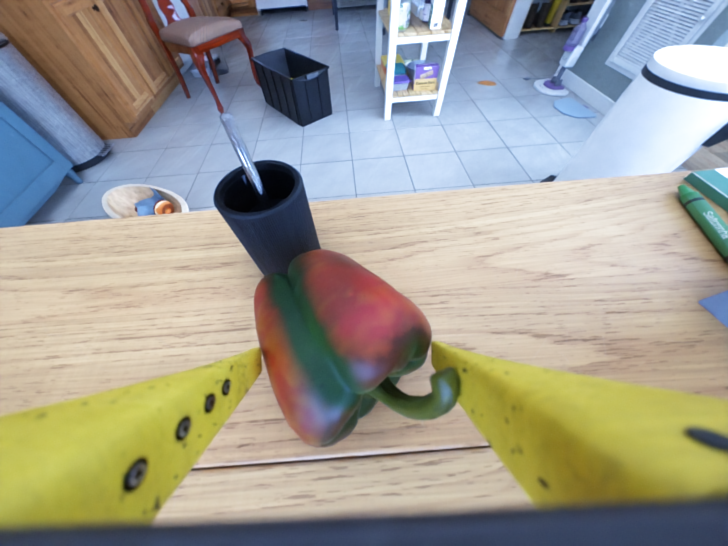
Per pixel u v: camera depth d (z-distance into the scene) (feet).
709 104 2.231
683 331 0.488
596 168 3.085
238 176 0.483
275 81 5.573
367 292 0.305
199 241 0.686
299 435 0.290
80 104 5.291
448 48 4.704
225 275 0.618
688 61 2.289
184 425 0.175
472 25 9.490
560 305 0.531
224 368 0.240
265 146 5.433
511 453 0.168
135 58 5.729
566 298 0.539
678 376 0.445
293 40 9.530
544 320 0.515
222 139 5.689
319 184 4.615
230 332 0.534
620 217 0.659
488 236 0.645
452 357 0.265
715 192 0.667
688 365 0.454
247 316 0.553
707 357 0.460
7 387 0.493
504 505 0.364
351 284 0.319
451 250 0.626
